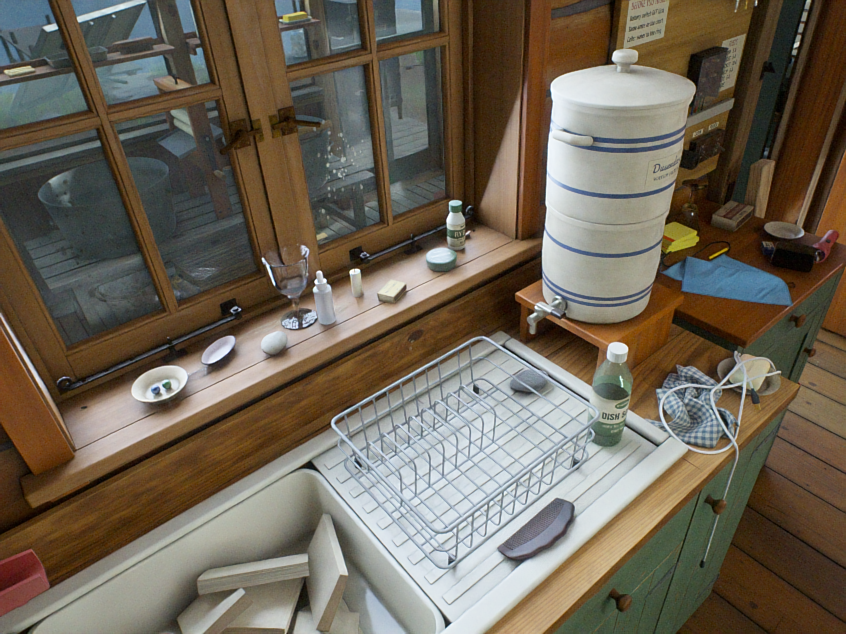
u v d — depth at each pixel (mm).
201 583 972
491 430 1162
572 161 1032
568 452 1073
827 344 2660
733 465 1114
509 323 1438
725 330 1373
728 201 1924
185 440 1047
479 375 1288
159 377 1045
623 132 966
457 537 872
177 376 1041
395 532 990
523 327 1352
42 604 904
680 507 1026
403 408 1135
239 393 1023
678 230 1684
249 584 985
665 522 1007
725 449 1089
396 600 1006
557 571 920
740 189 2778
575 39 1246
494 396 1237
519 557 921
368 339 1217
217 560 1078
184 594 1062
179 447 1035
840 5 2227
